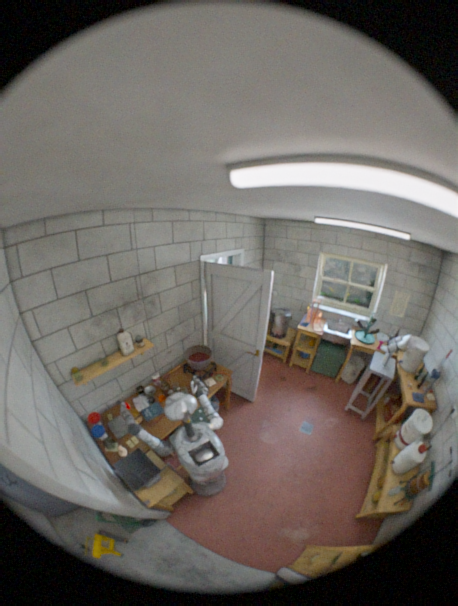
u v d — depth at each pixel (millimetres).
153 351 1767
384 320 2233
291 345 3462
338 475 1063
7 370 301
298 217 2268
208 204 1407
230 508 943
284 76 91
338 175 302
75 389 1087
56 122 101
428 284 1555
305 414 2064
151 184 638
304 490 1021
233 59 73
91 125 155
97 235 1083
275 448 1641
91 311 1172
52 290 889
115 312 1346
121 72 67
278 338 3086
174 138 278
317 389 2471
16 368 385
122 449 944
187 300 2025
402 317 1989
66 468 279
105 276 1215
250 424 2024
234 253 2557
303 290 3099
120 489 562
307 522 604
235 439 1817
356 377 2532
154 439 741
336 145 238
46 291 852
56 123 103
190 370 2004
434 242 993
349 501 658
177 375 1918
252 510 899
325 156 298
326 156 296
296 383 2663
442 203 145
